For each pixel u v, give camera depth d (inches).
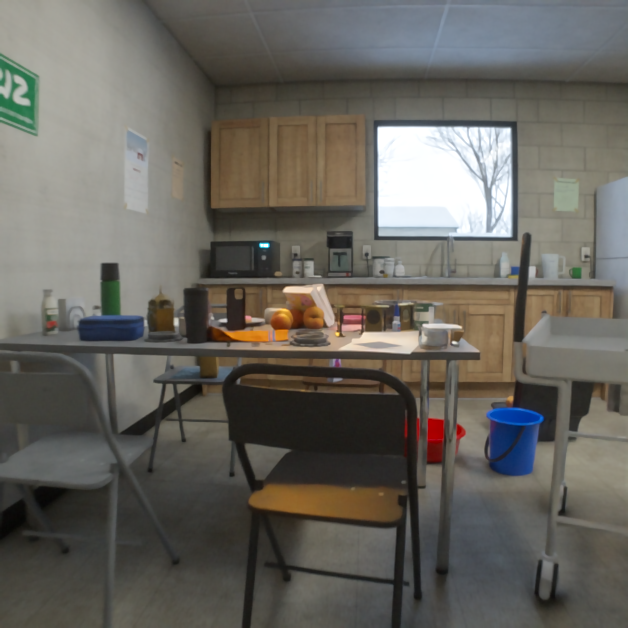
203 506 77.51
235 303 74.06
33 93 70.63
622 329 75.27
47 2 72.31
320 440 36.93
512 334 139.00
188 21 116.95
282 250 166.20
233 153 152.35
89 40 85.29
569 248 157.41
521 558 61.40
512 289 138.02
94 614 50.01
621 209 136.66
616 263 140.47
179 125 133.31
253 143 151.54
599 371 46.10
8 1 63.80
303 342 58.86
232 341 62.90
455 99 157.03
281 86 161.88
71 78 80.56
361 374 35.65
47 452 52.07
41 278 75.09
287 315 71.68
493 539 66.60
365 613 51.72
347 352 55.62
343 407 36.44
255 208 156.02
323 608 52.66
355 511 40.61
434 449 94.83
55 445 54.39
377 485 45.78
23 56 67.72
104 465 49.29
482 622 49.49
